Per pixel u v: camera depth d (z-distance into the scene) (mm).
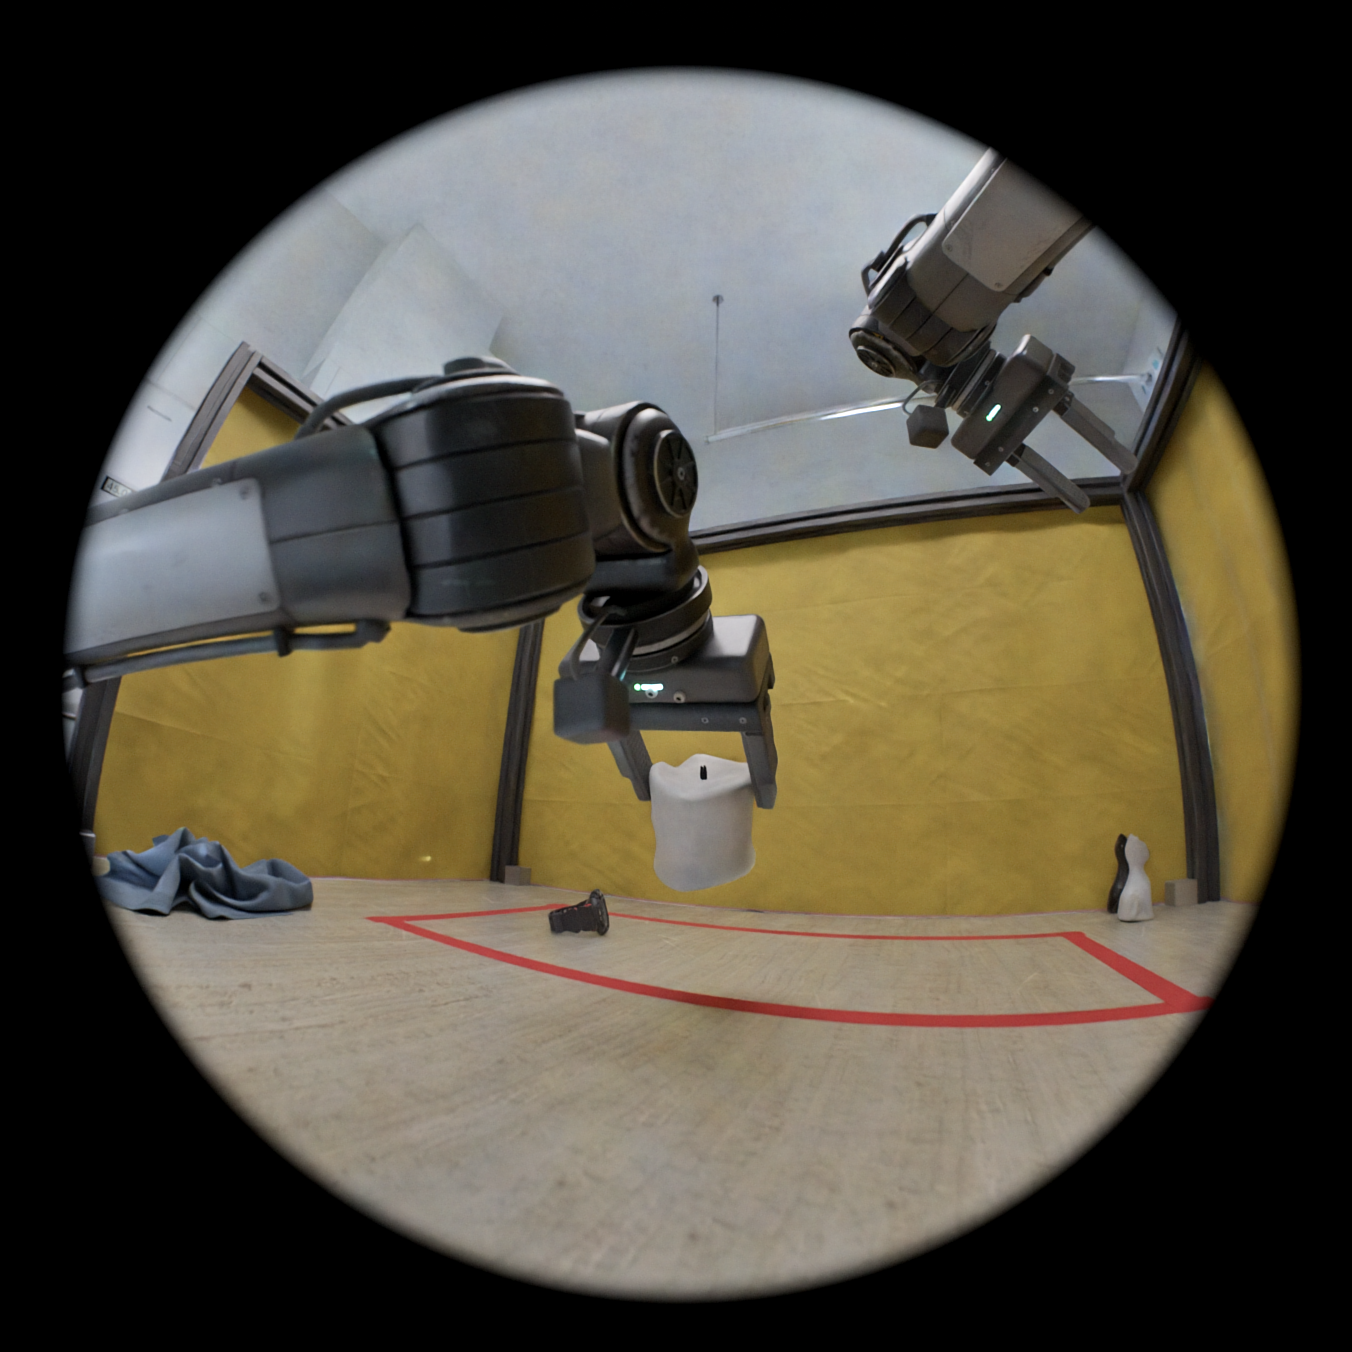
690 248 1522
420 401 132
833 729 869
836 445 2169
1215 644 543
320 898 530
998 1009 285
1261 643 430
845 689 879
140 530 122
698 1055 243
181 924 288
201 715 542
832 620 925
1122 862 575
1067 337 1602
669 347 1977
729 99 990
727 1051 250
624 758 340
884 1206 111
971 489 828
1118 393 1664
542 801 1074
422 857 871
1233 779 498
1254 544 425
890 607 882
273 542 137
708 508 2352
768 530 973
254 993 218
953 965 418
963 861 724
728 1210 115
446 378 140
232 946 281
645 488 203
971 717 777
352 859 738
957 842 737
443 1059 203
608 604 294
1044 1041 219
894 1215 105
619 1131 162
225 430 556
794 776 879
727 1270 88
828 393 2161
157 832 463
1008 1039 232
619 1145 152
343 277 1281
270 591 141
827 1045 255
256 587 140
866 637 886
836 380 2081
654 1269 88
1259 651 435
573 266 1596
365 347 1226
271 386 580
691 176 1252
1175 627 632
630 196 1327
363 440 137
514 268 1588
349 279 1304
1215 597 535
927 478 1949
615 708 199
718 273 1619
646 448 200
